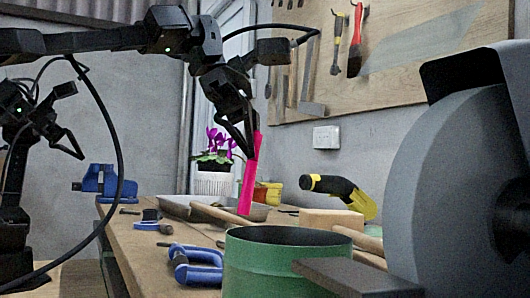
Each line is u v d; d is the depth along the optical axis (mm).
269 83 1810
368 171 1253
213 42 632
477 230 219
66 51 532
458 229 214
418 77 1064
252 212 1107
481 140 222
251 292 300
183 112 3134
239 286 307
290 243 393
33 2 2857
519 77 212
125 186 1450
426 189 206
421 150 211
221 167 1573
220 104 601
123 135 3045
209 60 630
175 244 631
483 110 223
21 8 2761
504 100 229
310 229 389
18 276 1039
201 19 640
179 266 514
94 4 3009
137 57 3094
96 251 2959
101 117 2989
